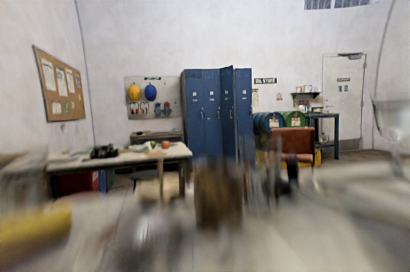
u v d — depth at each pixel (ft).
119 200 1.575
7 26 6.333
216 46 13.640
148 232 0.923
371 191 1.566
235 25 13.791
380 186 1.659
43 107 7.213
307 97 15.338
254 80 14.370
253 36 14.108
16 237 1.060
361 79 16.123
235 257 0.285
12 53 6.218
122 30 12.411
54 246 1.101
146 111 12.634
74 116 9.650
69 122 9.185
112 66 12.448
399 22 15.488
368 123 16.571
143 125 13.077
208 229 1.088
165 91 13.118
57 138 7.984
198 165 1.238
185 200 1.251
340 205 1.331
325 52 15.323
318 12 14.933
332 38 15.334
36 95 6.900
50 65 7.886
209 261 0.806
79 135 10.255
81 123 10.661
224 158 12.674
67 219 1.142
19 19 6.869
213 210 1.063
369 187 1.635
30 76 6.740
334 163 13.182
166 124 13.368
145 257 0.895
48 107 7.408
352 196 1.456
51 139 7.544
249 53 14.148
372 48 16.025
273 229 1.110
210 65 13.658
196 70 11.985
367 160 13.673
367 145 16.722
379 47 16.117
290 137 7.741
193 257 0.821
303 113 13.939
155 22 12.751
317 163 12.478
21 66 6.433
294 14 14.584
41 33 7.801
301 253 0.287
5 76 5.816
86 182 7.519
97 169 5.415
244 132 12.922
